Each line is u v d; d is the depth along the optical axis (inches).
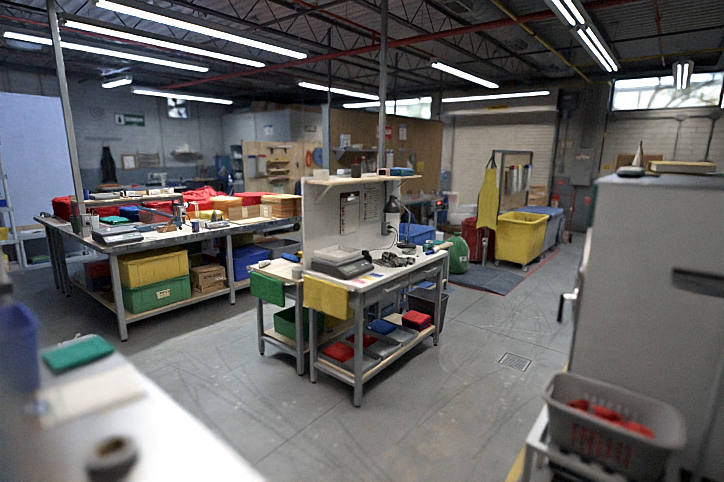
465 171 393.32
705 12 195.14
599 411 71.49
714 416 64.79
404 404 105.41
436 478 81.70
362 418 99.68
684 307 67.20
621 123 306.04
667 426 67.00
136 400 51.11
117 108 370.11
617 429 62.15
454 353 132.41
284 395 108.57
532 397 109.18
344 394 109.37
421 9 196.35
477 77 253.92
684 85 263.75
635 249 70.31
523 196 275.40
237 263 173.31
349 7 194.95
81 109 348.12
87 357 59.76
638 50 268.80
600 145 317.30
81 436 44.63
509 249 224.42
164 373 118.36
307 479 81.02
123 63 332.64
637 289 71.14
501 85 356.41
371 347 119.89
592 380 75.24
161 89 350.82
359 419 99.30
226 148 459.51
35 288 187.47
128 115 378.18
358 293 96.07
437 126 342.40
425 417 100.38
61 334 142.00
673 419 66.17
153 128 398.03
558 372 77.82
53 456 11.10
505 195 244.61
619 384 75.65
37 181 226.84
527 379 117.81
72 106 342.67
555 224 258.32
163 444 43.60
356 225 120.85
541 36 222.80
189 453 42.36
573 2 125.43
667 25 217.24
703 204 63.37
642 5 187.09
